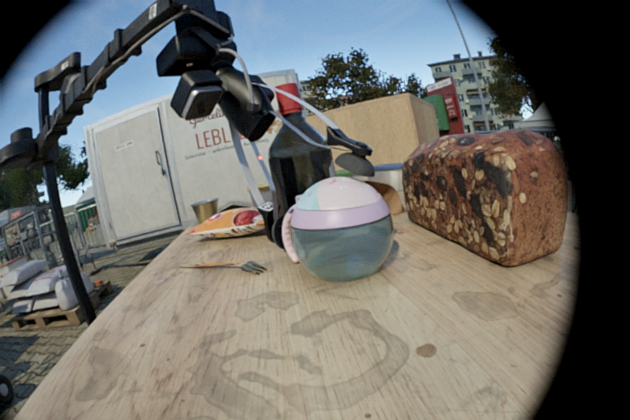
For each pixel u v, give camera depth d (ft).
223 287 0.967
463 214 0.779
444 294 0.603
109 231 9.912
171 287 1.065
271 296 0.827
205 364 0.558
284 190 1.203
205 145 9.343
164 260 1.513
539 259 0.573
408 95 2.902
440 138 0.898
